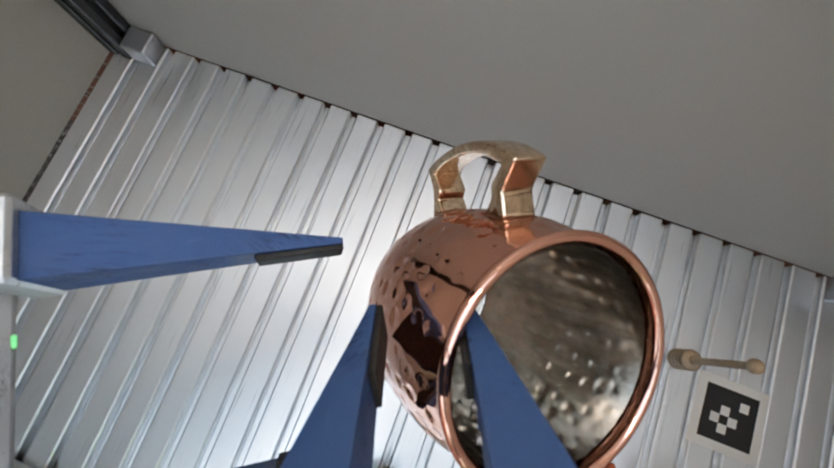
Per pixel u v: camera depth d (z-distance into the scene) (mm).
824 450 428
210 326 444
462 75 355
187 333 450
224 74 506
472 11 284
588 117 347
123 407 427
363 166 495
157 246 146
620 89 303
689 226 464
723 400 430
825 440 431
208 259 151
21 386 438
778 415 428
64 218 141
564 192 477
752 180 348
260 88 502
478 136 444
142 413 426
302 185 477
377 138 502
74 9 432
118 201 476
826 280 457
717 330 445
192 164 482
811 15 208
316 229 467
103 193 474
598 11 249
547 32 278
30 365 439
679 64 264
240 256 155
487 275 124
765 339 443
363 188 477
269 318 447
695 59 256
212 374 434
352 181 480
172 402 428
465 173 481
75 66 477
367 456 107
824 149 287
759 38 229
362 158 486
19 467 407
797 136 285
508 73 331
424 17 306
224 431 423
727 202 392
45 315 446
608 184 441
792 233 402
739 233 439
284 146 487
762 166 327
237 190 476
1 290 138
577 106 339
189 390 431
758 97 266
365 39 356
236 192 475
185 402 428
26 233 137
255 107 497
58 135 486
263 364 436
